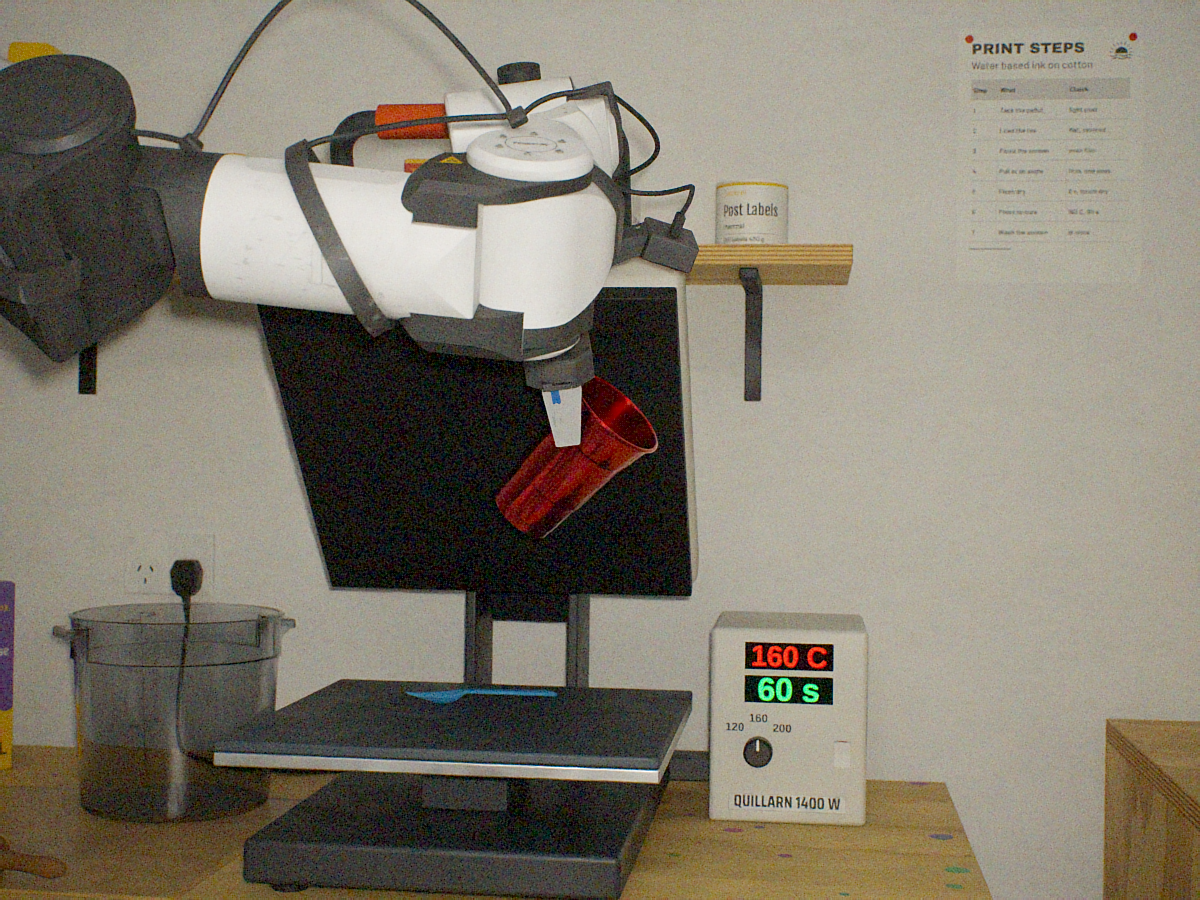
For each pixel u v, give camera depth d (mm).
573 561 1653
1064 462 1891
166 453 2033
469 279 970
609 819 1458
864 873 1475
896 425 1916
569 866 1330
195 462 2028
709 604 1945
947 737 1908
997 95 1900
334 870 1355
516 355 1007
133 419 2038
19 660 2058
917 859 1528
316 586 2008
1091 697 1887
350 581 1710
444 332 993
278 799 1746
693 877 1454
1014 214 1898
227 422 2023
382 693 1653
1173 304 1875
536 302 1005
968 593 1905
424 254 958
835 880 1450
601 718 1520
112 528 2042
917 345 1913
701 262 1726
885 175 1918
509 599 1814
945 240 1909
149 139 2036
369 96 1999
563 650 1967
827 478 1927
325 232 959
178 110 2031
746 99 1939
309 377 1524
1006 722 1899
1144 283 1880
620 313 1435
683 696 1662
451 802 1485
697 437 1947
